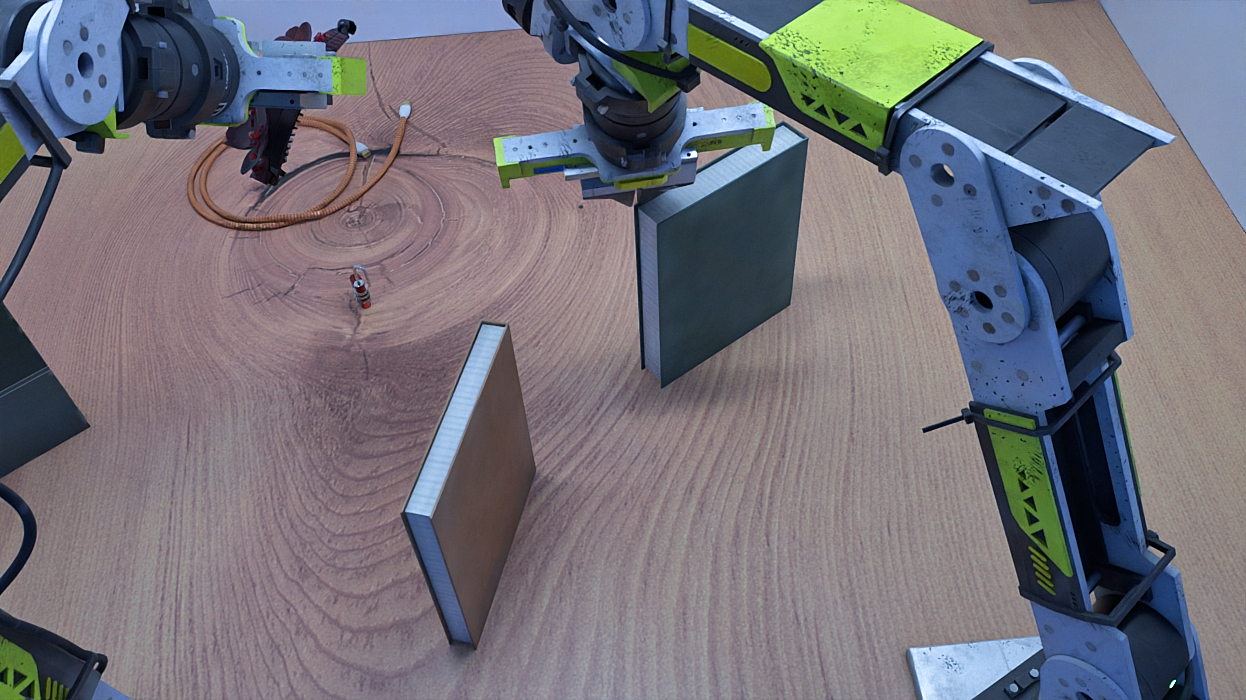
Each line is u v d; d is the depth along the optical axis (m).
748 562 0.833
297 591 0.836
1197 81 1.088
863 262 1.029
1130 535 0.590
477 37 1.293
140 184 1.151
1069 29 1.248
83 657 0.544
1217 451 0.877
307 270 1.057
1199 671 0.621
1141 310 0.975
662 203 0.814
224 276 1.057
